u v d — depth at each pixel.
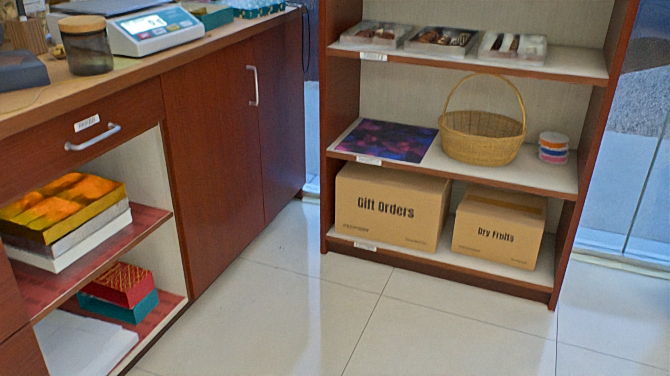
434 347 1.689
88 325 1.565
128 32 1.323
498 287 1.918
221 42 1.575
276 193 2.174
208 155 1.650
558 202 2.038
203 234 1.709
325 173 1.939
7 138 1.000
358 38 1.712
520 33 1.780
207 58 1.550
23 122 1.008
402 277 2.000
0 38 1.366
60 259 1.240
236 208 1.881
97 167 1.604
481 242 1.914
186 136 1.525
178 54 1.399
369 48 1.709
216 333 1.731
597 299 1.903
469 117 2.018
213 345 1.684
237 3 1.877
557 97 1.867
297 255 2.116
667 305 1.880
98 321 1.580
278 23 1.885
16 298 1.085
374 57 1.671
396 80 2.060
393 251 1.986
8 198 1.025
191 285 1.707
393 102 2.106
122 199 1.391
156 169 1.514
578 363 1.638
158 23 1.413
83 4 1.418
